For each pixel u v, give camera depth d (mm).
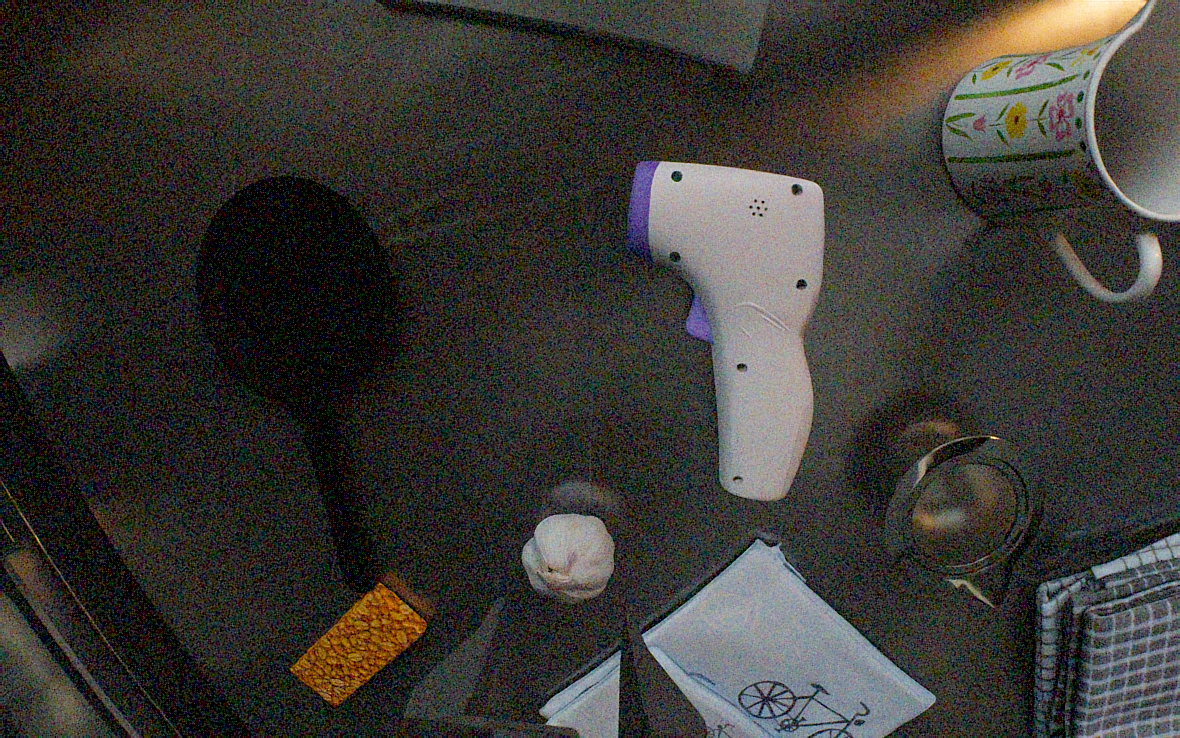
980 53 252
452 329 333
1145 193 201
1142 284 181
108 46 305
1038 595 323
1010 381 299
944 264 287
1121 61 195
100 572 461
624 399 332
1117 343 283
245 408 367
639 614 373
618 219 304
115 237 344
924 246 286
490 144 300
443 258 321
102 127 322
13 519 415
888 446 320
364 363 343
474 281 323
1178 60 170
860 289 297
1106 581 294
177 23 296
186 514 403
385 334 323
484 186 307
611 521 356
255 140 314
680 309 313
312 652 406
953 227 281
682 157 290
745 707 381
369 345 340
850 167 280
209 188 326
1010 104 212
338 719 445
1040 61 203
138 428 387
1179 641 265
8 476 412
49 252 355
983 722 369
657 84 281
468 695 212
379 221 320
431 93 295
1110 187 170
